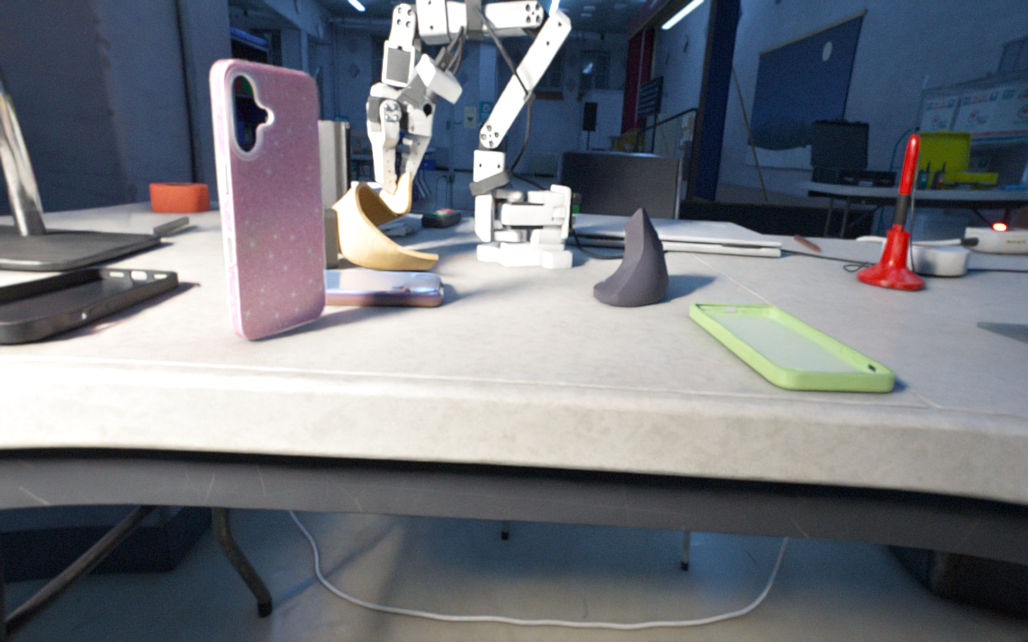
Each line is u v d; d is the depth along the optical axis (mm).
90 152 1062
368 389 318
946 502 369
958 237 5229
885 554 1471
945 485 329
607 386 330
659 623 1194
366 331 396
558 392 322
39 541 1246
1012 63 4603
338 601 1210
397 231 778
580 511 372
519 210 634
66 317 358
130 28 1078
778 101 9162
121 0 1060
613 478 366
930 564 1349
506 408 319
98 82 1034
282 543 1369
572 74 18583
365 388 318
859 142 4138
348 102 18797
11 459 362
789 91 8805
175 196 865
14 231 597
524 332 415
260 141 346
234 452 362
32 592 1233
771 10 9629
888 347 434
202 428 321
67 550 1252
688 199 6604
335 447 324
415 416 320
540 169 19109
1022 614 1335
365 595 1229
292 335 380
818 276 690
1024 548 375
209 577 1256
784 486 367
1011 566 1307
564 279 593
